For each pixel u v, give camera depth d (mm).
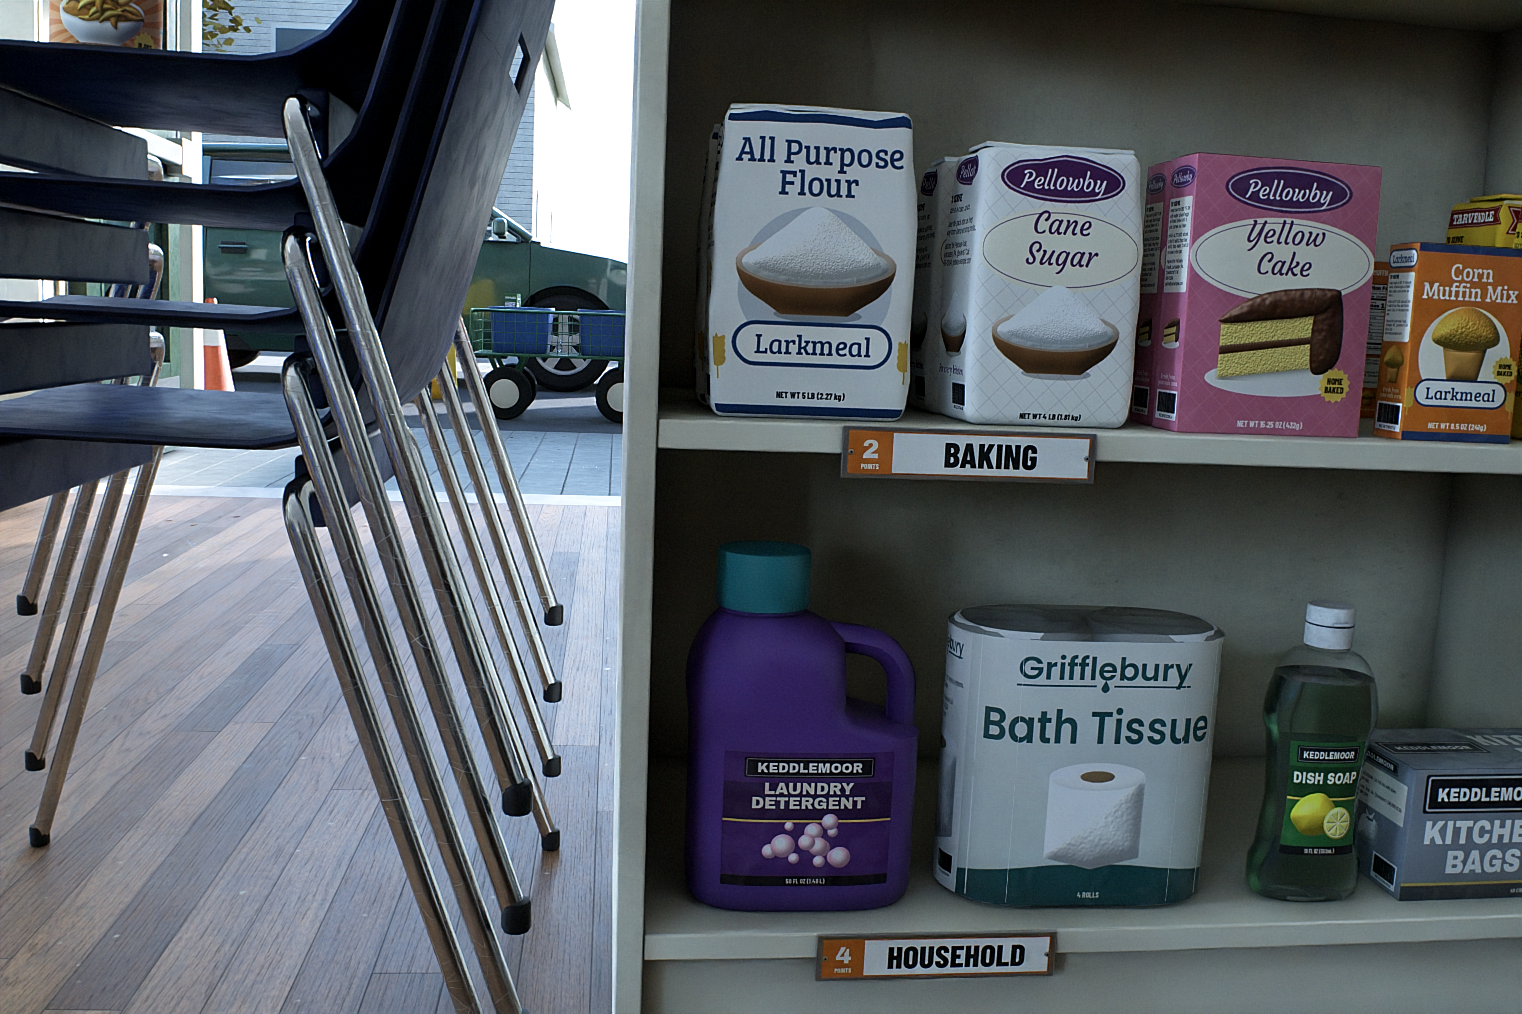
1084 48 1208
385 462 1069
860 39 1186
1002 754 943
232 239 8138
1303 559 1306
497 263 8316
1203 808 976
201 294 5486
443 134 801
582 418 6554
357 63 843
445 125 800
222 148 8146
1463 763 992
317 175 760
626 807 879
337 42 794
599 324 6340
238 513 3297
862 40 1186
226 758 1546
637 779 877
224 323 806
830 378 883
